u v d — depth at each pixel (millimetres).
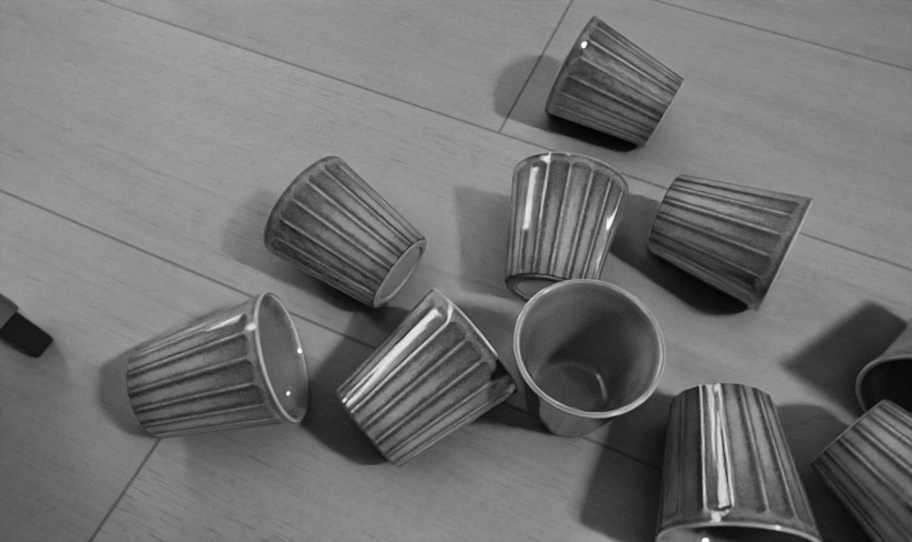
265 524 443
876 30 680
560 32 681
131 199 578
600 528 441
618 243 552
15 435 474
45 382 494
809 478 456
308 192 472
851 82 643
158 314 522
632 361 433
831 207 570
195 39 678
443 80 647
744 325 514
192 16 696
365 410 411
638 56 551
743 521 356
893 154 598
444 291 531
